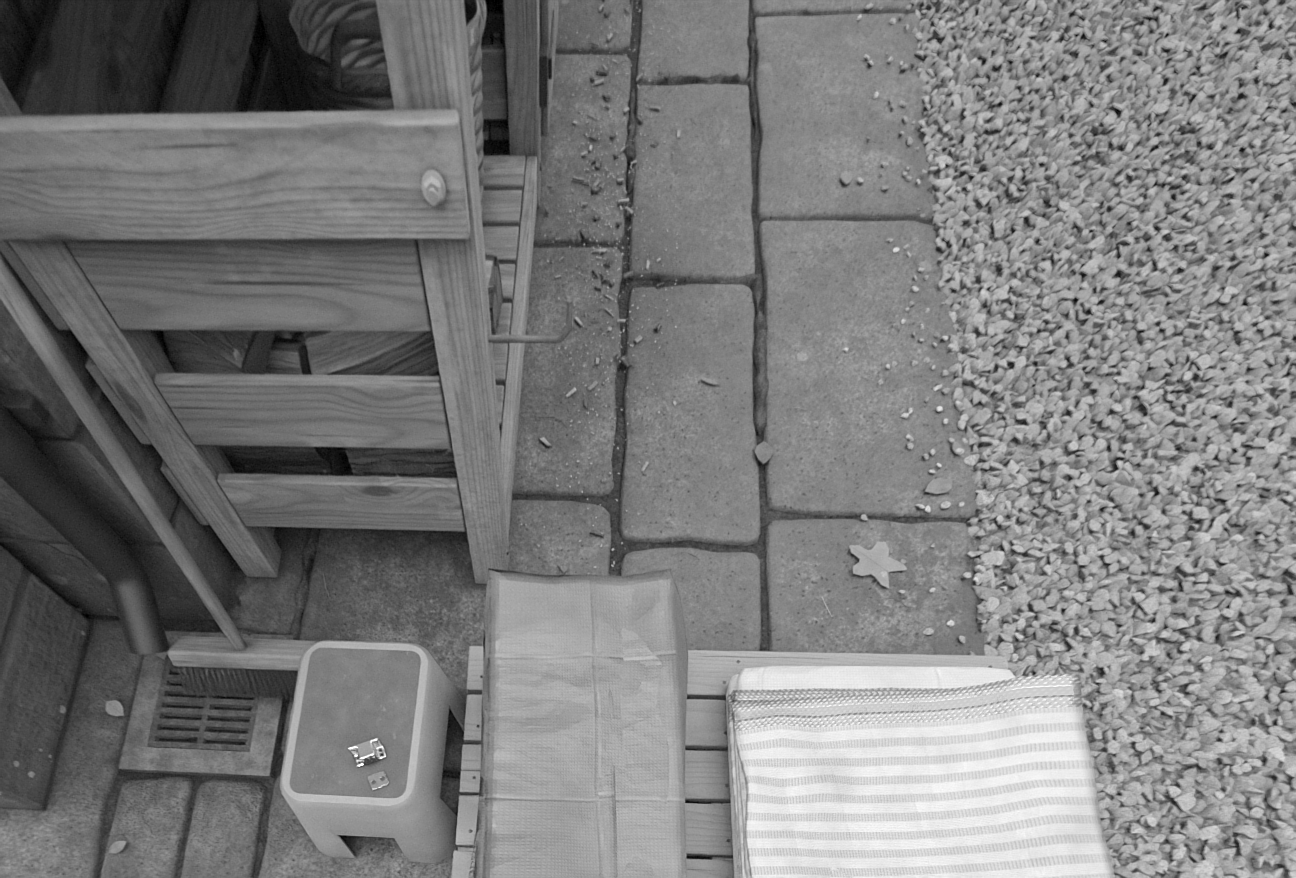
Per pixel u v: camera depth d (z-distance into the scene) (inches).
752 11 62.06
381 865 42.92
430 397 32.82
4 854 44.34
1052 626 44.90
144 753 45.53
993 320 51.49
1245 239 52.66
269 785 45.19
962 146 56.57
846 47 59.76
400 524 41.99
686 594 46.76
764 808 32.77
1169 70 56.86
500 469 38.81
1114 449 48.06
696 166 56.86
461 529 42.06
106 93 32.04
